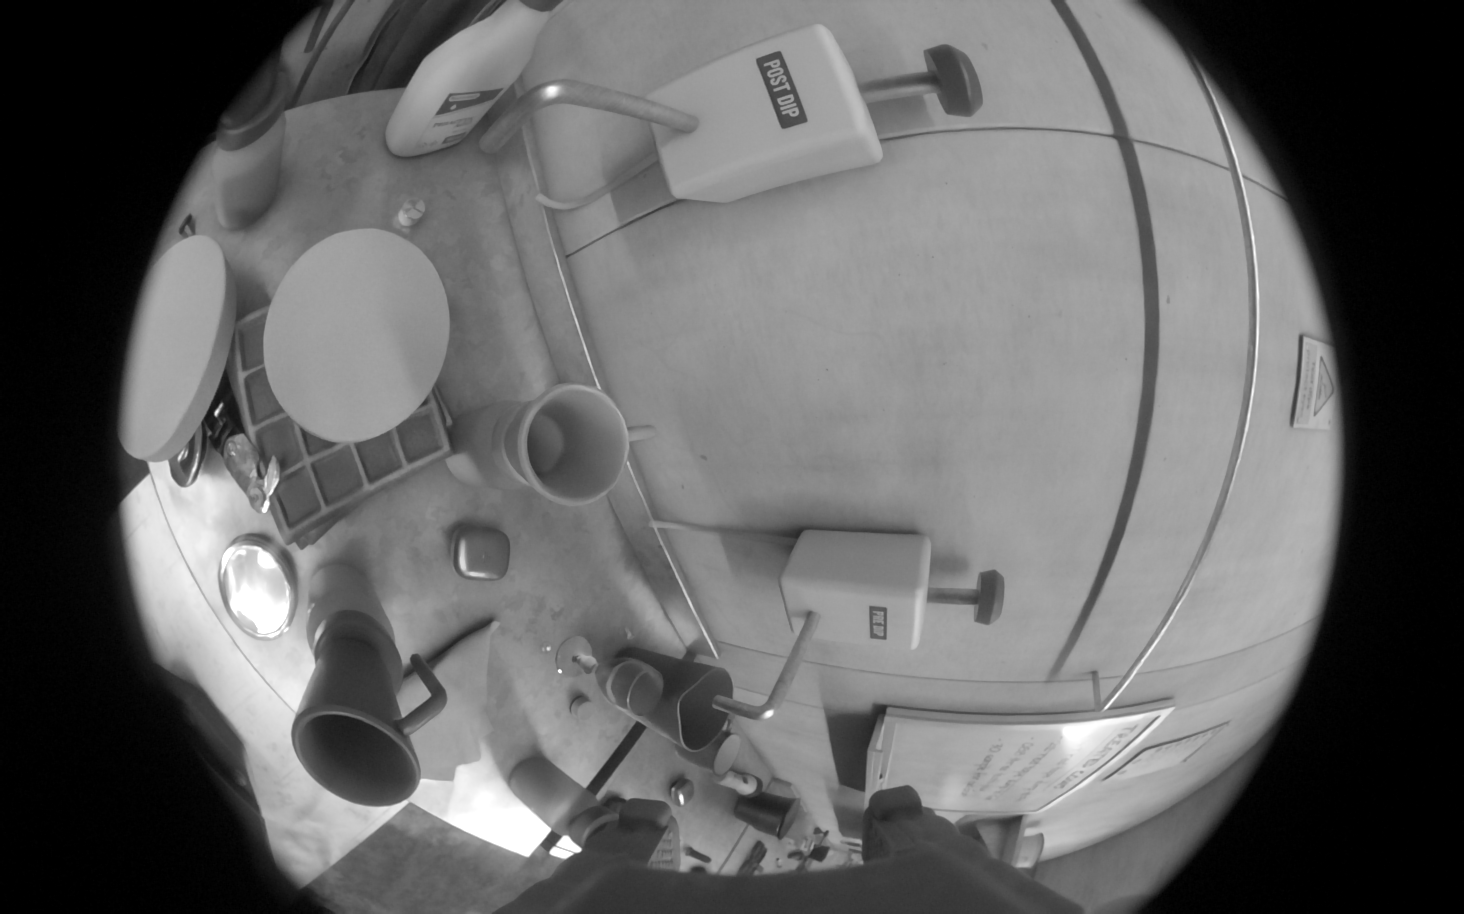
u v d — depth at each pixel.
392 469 0.212
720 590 0.478
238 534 0.105
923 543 0.289
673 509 0.438
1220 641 0.142
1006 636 0.311
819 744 0.629
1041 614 0.280
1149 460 0.174
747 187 0.202
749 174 0.173
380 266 0.166
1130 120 0.071
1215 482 0.134
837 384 0.281
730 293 0.282
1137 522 0.195
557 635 0.380
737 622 0.501
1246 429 0.075
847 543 0.318
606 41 0.189
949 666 0.368
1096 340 0.169
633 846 0.063
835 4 0.122
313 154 0.106
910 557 0.280
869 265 0.227
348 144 0.135
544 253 0.320
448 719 0.239
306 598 0.155
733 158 0.162
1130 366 0.160
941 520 0.292
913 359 0.245
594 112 0.237
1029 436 0.225
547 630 0.370
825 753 0.647
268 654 0.107
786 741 0.686
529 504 0.364
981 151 0.151
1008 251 0.177
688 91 0.147
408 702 0.202
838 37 0.141
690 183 0.180
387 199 0.196
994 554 0.281
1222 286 0.081
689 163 0.172
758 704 0.626
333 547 0.186
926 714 0.419
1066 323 0.177
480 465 0.317
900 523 0.313
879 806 0.077
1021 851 0.478
